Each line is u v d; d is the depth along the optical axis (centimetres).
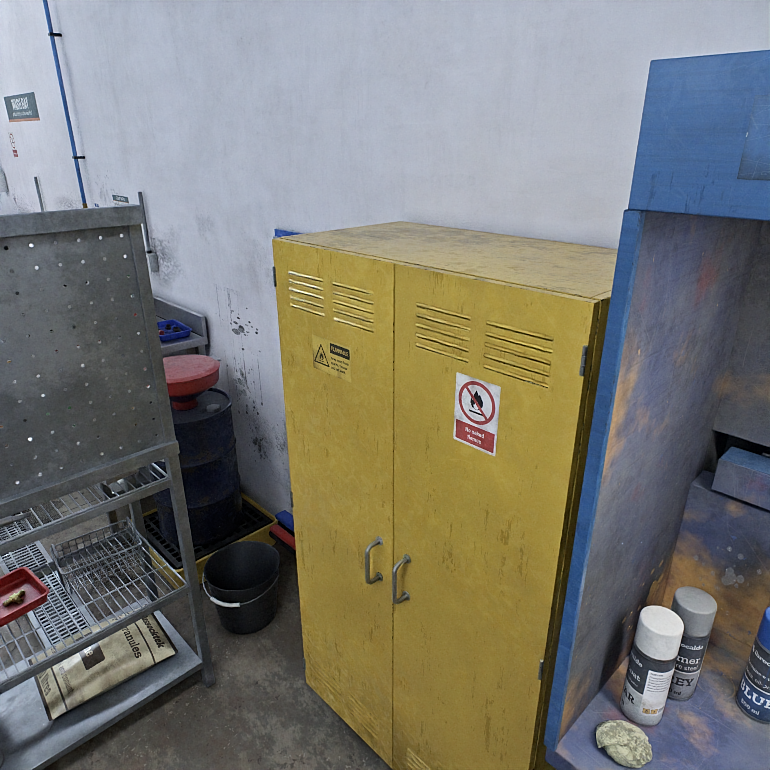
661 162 58.8
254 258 234.8
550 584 106.9
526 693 119.8
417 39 150.8
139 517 213.6
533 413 99.0
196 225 261.4
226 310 263.2
